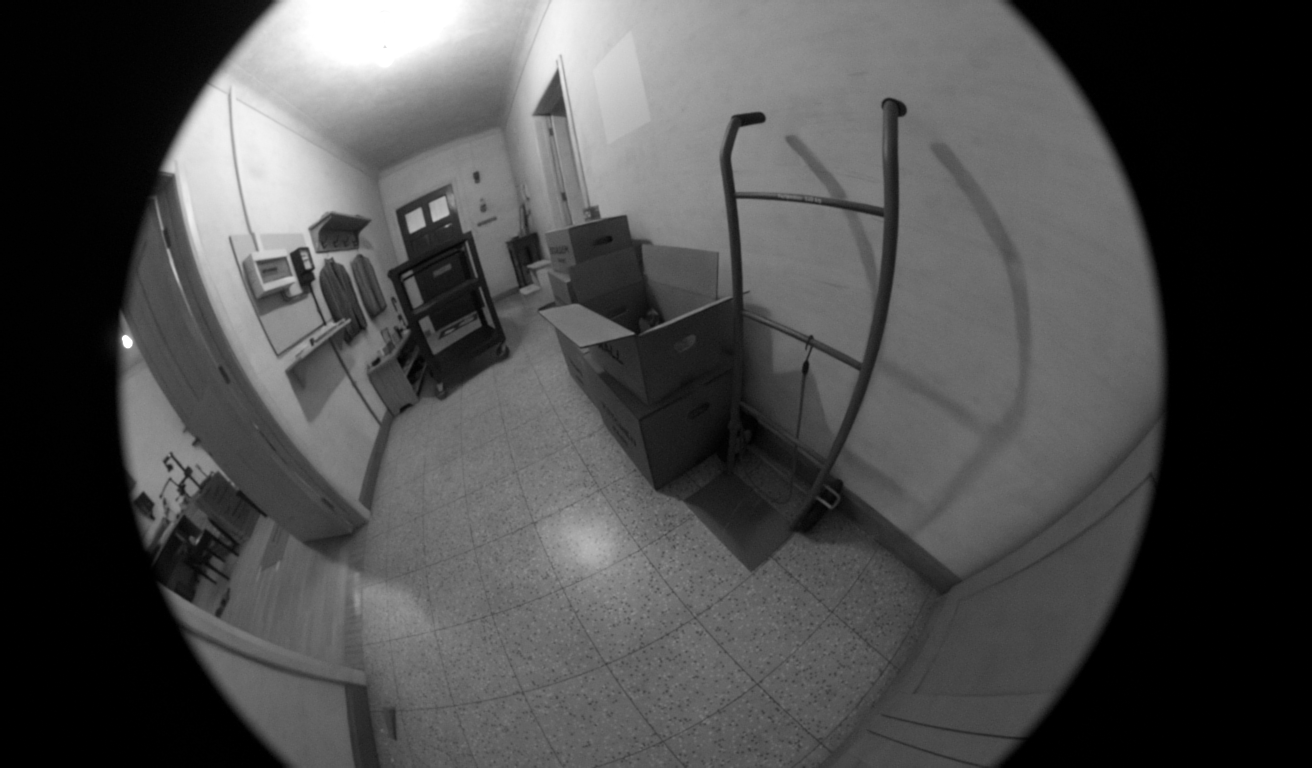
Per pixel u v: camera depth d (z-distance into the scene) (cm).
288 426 48.2
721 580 65.8
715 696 34.8
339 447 86.1
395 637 40.0
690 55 39.7
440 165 228.7
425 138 169.9
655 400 80.3
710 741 22.9
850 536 63.2
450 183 253.0
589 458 115.4
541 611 61.9
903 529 48.4
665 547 78.9
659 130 70.8
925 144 16.3
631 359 75.3
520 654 47.9
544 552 80.8
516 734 23.4
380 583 57.8
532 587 69.2
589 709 34.0
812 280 58.3
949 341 29.9
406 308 133.3
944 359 32.1
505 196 310.6
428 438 140.0
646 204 101.4
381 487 106.2
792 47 21.2
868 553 55.4
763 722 24.4
